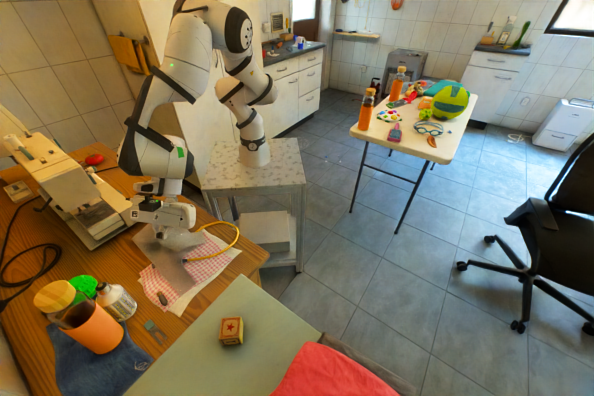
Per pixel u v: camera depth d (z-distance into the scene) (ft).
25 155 2.289
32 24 4.350
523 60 8.221
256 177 3.595
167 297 2.271
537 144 9.134
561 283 3.564
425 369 3.895
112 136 6.076
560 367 3.915
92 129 5.682
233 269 2.497
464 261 5.393
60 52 4.770
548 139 8.882
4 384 1.638
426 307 4.633
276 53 7.730
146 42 4.431
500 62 8.578
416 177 7.695
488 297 4.780
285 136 9.715
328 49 12.573
